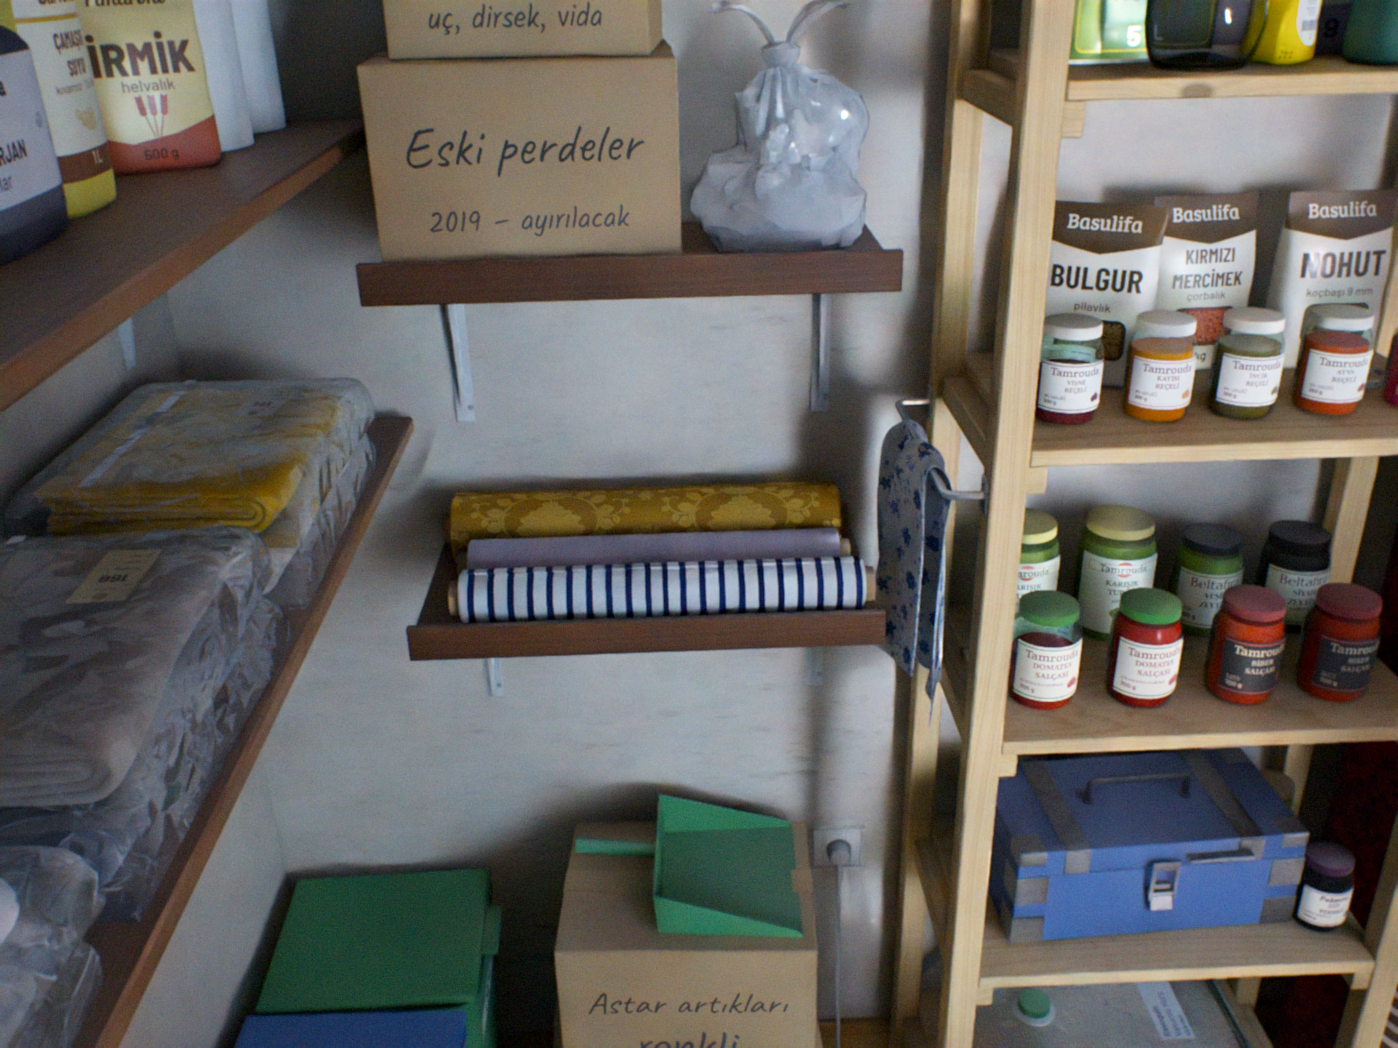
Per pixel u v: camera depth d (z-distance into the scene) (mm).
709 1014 1766
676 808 1925
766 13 1506
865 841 2045
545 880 2055
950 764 1986
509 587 1535
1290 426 1414
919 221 1619
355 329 1652
